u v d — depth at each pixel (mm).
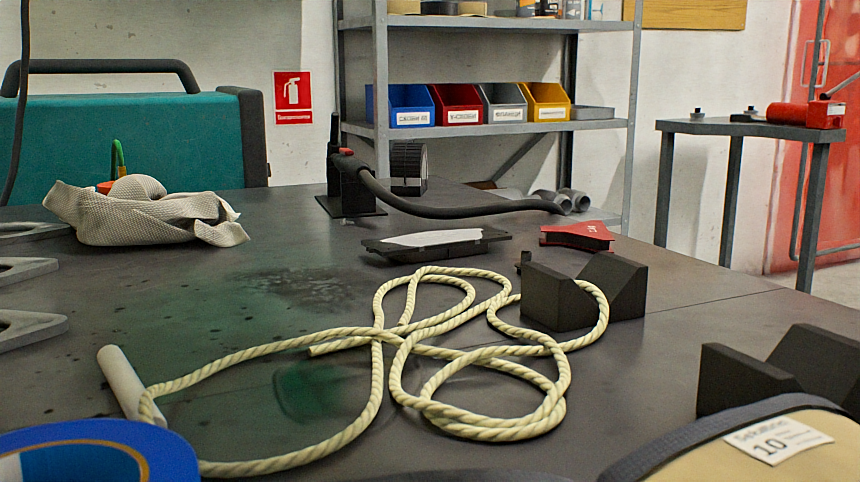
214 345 493
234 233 761
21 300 587
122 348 488
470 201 995
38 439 323
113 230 729
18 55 2123
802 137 2611
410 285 599
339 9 2476
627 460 292
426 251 696
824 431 302
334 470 342
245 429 381
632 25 2531
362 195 899
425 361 466
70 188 747
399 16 2164
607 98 3057
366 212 906
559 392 396
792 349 408
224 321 539
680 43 3160
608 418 391
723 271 663
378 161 2233
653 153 3229
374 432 375
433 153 2766
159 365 461
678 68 3185
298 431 378
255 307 569
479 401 411
